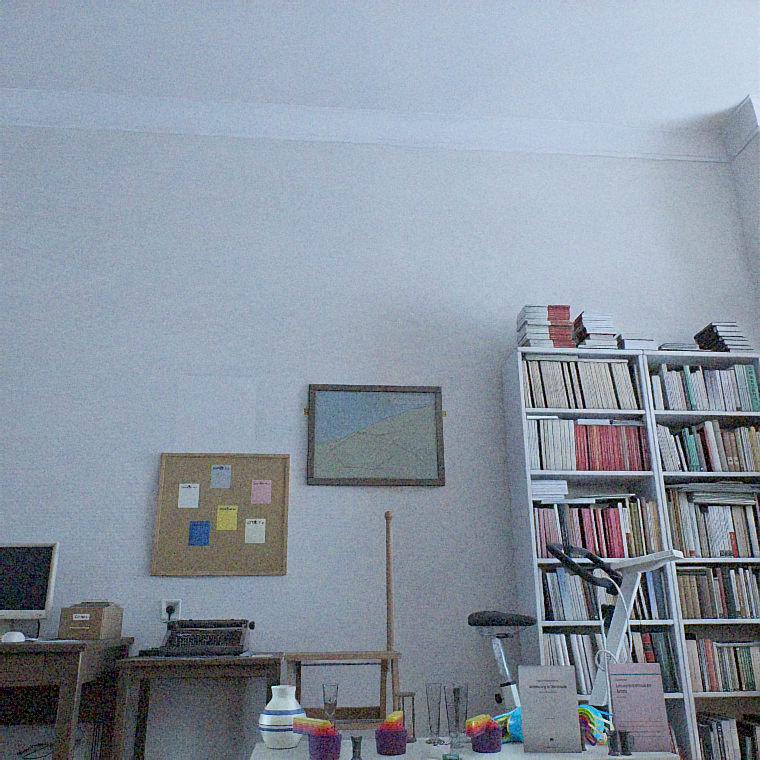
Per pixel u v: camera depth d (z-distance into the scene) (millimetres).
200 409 3406
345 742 2047
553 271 3841
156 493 3261
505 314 3729
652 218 4014
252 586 3174
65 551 3142
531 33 3440
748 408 3377
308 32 3419
